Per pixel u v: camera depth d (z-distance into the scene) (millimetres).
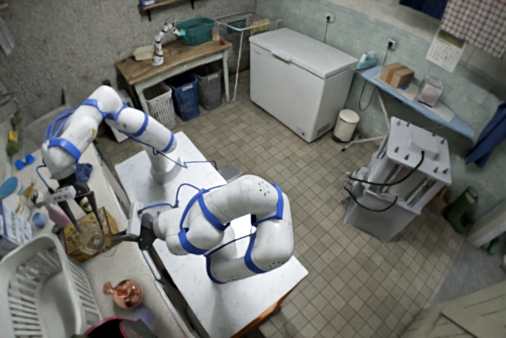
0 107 1317
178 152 1206
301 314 1500
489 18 800
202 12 2449
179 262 860
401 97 1596
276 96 2487
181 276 827
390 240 1808
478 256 1630
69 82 2009
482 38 875
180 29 2191
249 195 463
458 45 1308
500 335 551
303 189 2148
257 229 513
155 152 951
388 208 1500
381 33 1787
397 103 2026
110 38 2018
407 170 1297
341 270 1682
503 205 1425
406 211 1469
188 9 2325
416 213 1423
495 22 783
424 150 1230
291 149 2452
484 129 1362
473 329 719
